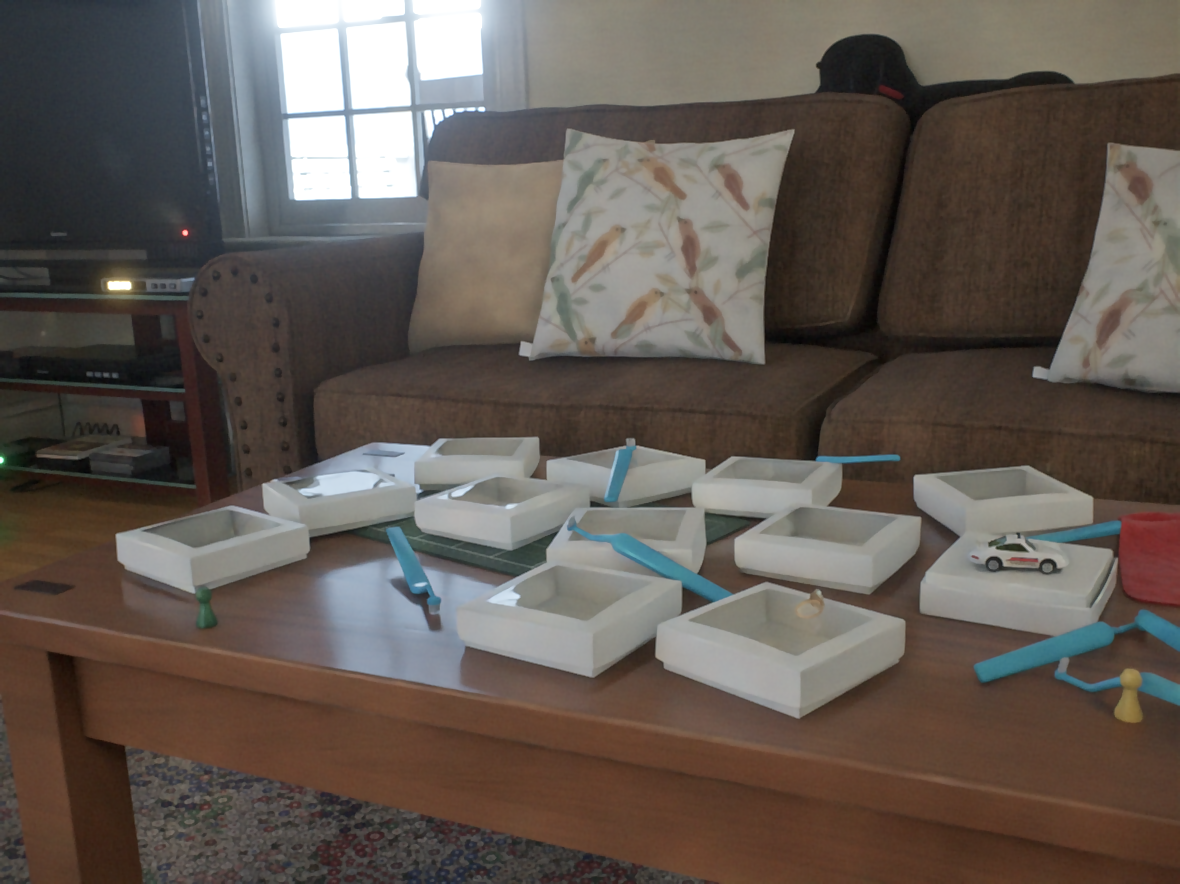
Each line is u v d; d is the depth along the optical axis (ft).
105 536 8.980
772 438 5.591
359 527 3.808
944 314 6.707
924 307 6.752
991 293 6.571
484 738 2.773
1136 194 5.687
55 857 3.434
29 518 9.542
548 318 6.922
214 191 8.844
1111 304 5.508
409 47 9.809
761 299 6.525
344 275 7.145
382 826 4.813
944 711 2.423
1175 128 6.272
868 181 6.957
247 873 4.517
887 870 2.410
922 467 5.306
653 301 6.563
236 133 10.361
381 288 7.416
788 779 2.297
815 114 7.146
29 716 3.341
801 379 6.135
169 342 10.526
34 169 9.422
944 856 2.351
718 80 8.497
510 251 7.246
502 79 9.164
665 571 3.071
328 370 6.996
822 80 7.731
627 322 6.649
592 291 6.726
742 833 2.535
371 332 7.363
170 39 8.575
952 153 6.769
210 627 3.018
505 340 7.419
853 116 7.060
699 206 6.547
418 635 2.919
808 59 8.201
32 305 9.422
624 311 6.639
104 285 8.947
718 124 7.372
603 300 6.699
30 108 9.296
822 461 4.044
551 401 6.112
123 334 11.488
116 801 3.511
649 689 2.573
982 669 2.540
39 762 3.368
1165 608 2.927
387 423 6.497
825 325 7.076
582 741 2.482
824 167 7.034
